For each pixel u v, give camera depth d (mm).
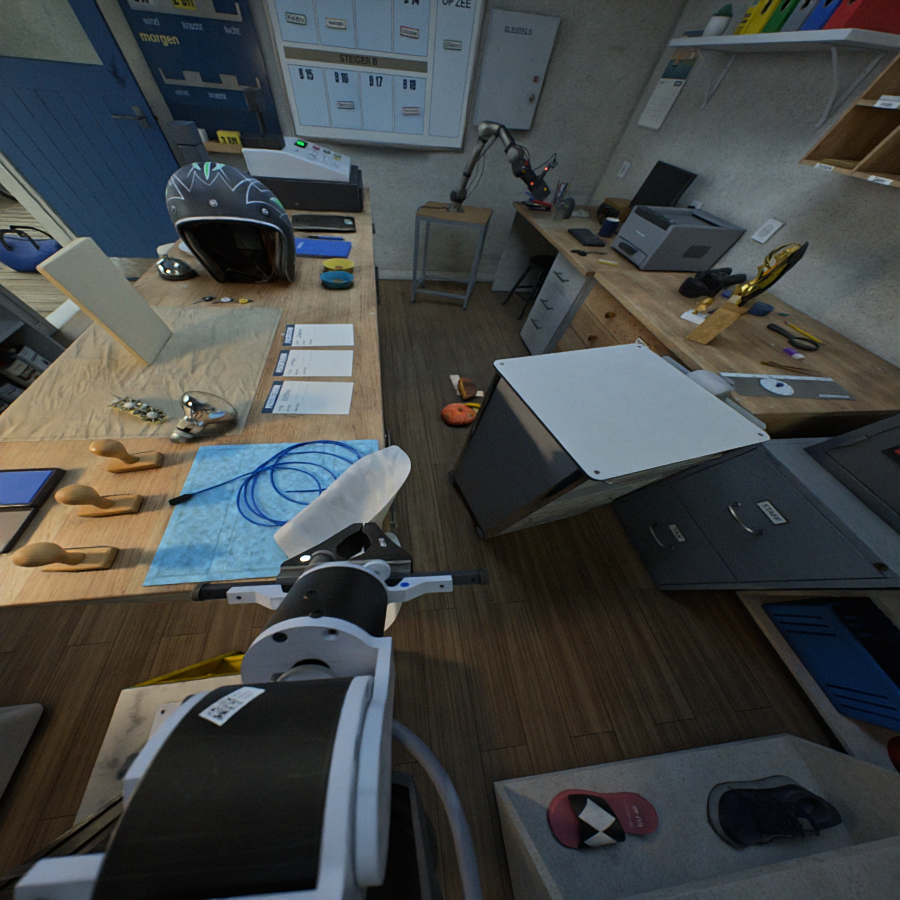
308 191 1170
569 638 1099
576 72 1750
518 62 1653
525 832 646
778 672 1077
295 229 1093
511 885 756
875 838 749
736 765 860
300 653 126
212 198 606
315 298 797
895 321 997
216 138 1862
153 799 70
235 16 1477
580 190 2287
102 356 597
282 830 67
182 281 805
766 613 1116
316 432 516
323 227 1077
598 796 789
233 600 184
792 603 1071
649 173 1837
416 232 2056
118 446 402
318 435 513
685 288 1208
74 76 1532
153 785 72
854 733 922
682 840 767
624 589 1219
